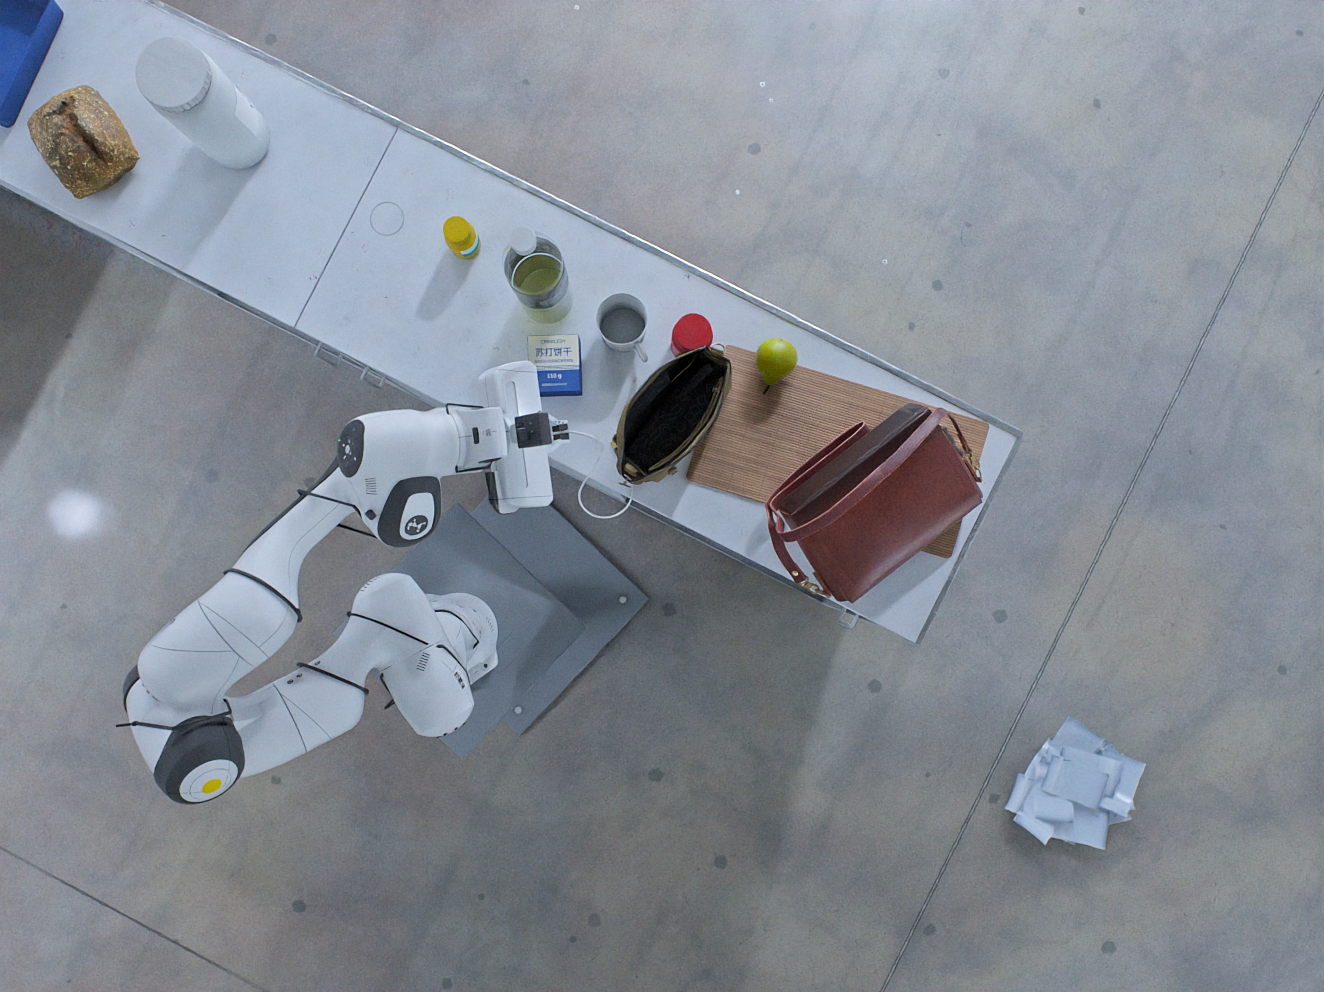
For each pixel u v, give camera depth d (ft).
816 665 8.011
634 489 5.111
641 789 8.001
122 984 8.010
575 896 7.985
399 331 5.148
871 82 8.133
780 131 8.131
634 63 8.161
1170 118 8.095
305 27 8.203
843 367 5.115
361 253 5.161
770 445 5.095
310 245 5.166
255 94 5.191
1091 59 8.116
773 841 7.977
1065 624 7.995
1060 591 8.003
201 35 5.203
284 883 8.016
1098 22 8.124
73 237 8.180
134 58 5.205
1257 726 7.954
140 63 4.434
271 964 8.000
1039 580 8.007
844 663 8.009
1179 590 7.991
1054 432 8.038
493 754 8.023
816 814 7.979
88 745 8.065
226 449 8.117
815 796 7.983
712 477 5.094
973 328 8.068
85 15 5.214
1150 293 8.058
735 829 7.983
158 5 5.202
